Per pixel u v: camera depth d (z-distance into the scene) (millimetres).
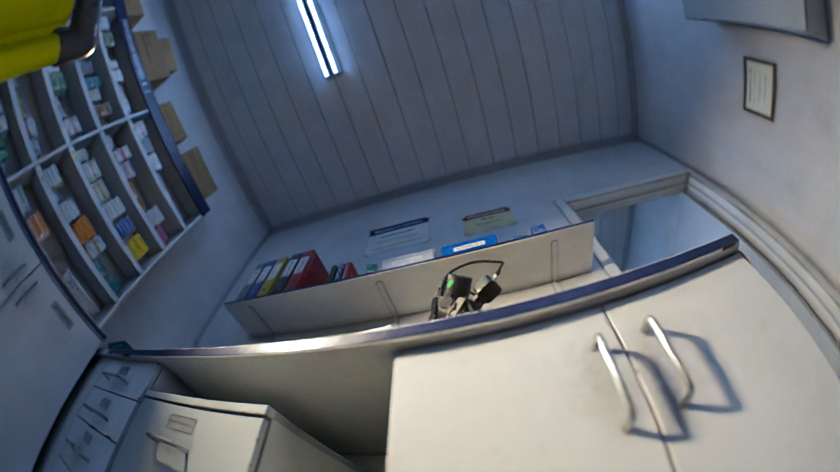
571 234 1055
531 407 302
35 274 445
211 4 1547
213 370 542
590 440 241
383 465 753
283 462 385
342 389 528
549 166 2091
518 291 1216
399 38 1821
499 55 1861
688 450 174
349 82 2003
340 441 723
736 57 745
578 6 1575
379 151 2308
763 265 837
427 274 1175
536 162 2212
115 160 1004
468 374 370
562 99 2004
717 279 314
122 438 367
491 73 1941
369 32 1795
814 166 460
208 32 1681
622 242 2721
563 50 1789
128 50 993
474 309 532
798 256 609
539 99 2022
